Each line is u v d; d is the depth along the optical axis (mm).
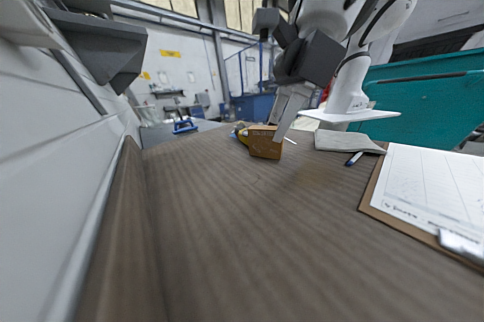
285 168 256
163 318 91
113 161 217
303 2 167
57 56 233
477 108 773
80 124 178
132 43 520
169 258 132
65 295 64
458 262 106
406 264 108
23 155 85
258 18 155
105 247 85
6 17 112
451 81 796
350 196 178
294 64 181
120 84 1010
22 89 114
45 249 66
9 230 58
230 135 499
